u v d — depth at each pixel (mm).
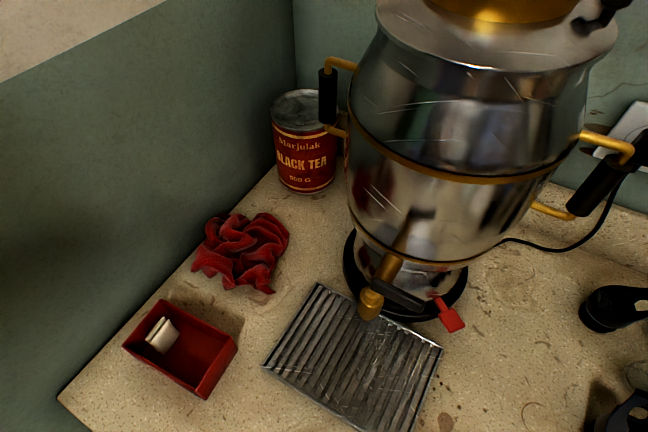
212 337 519
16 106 312
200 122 513
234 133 591
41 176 353
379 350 505
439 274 501
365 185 362
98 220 430
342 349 496
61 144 357
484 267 587
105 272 472
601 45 245
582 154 514
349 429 450
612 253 581
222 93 528
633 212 526
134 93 404
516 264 590
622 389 475
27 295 390
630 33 401
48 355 446
